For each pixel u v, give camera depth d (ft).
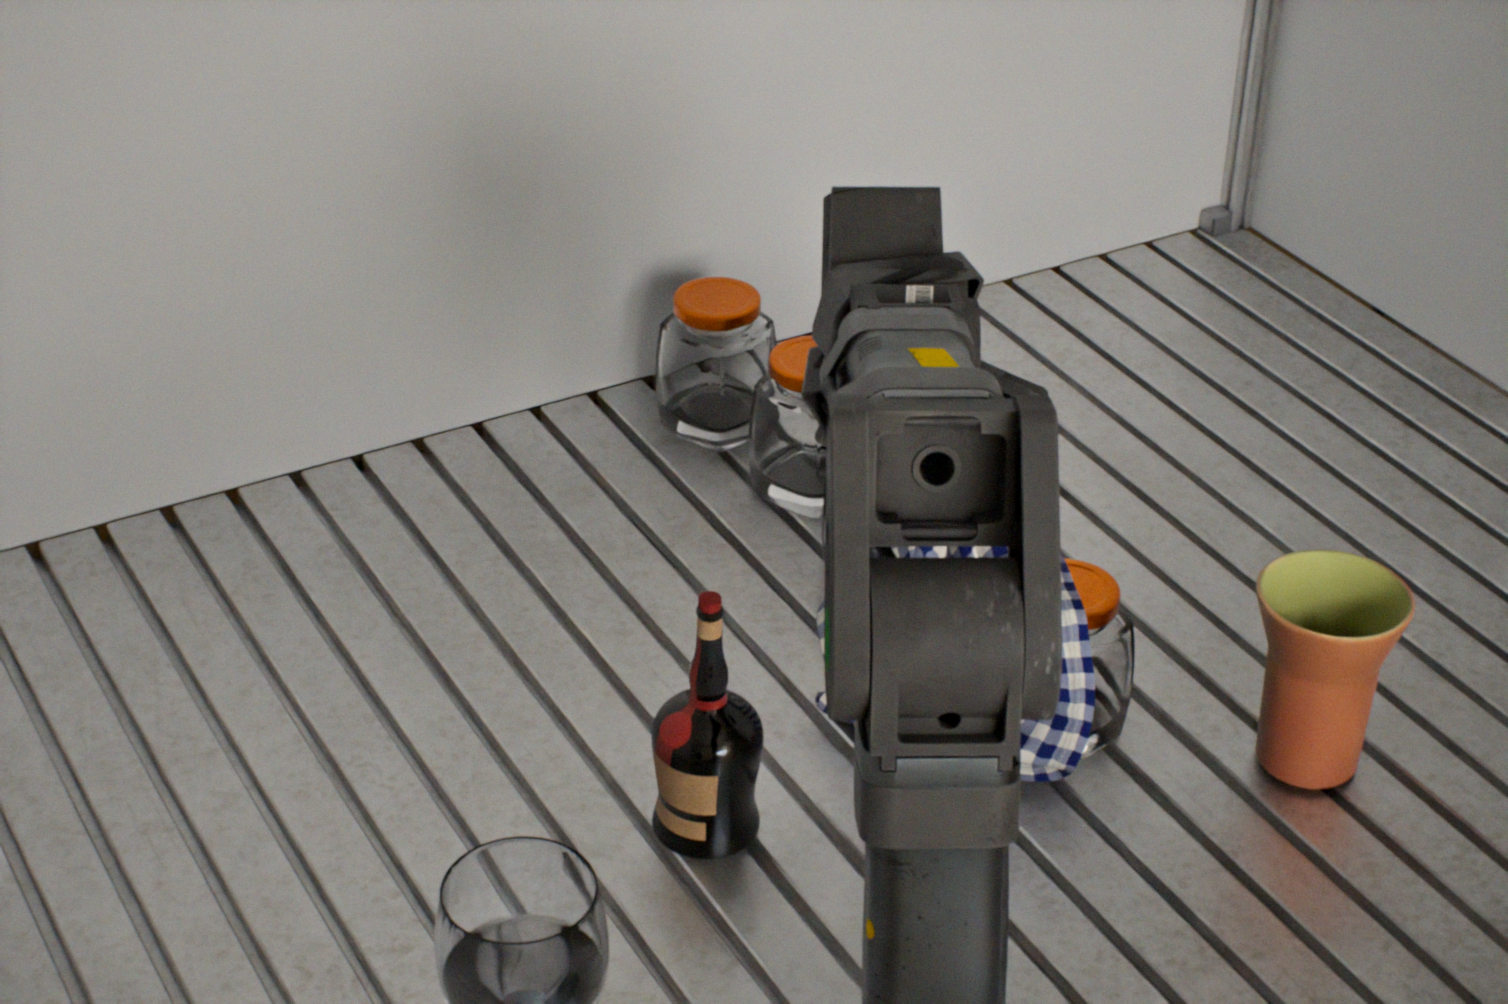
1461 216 5.950
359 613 5.161
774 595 5.234
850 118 5.899
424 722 4.862
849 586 3.010
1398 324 8.474
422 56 5.245
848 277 3.906
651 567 5.314
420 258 5.494
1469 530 5.472
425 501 5.517
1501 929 4.411
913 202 4.003
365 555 5.338
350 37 5.139
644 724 4.928
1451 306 6.065
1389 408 5.928
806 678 4.996
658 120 5.627
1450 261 6.026
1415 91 5.976
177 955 4.314
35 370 5.160
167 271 5.198
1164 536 5.438
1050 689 3.024
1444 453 5.738
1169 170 6.514
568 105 5.487
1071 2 6.060
